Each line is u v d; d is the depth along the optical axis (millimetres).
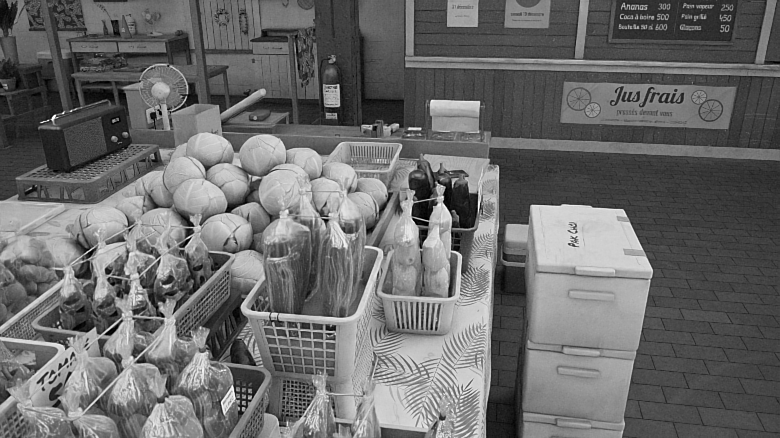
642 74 5849
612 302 1964
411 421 1343
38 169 2731
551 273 1968
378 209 2300
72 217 2450
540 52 5972
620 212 2333
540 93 6100
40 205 2506
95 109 2868
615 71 5872
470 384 1459
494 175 2868
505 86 6138
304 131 3728
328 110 5098
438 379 1478
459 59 6071
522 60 5961
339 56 5076
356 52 5209
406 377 1486
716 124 5887
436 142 3130
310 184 2103
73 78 8915
